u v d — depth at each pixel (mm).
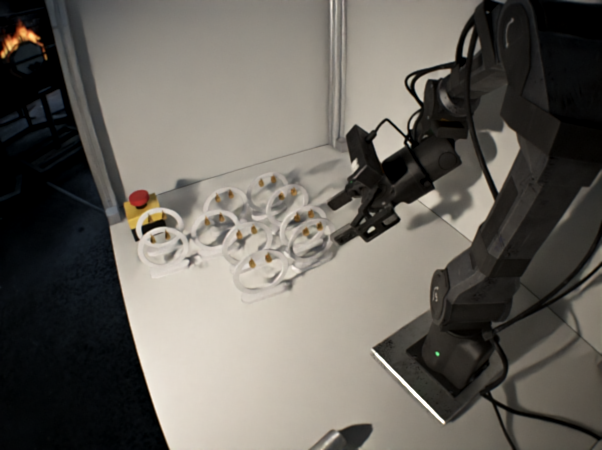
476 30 262
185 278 626
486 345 389
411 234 699
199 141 809
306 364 496
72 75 575
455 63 374
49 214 2319
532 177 227
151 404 1312
